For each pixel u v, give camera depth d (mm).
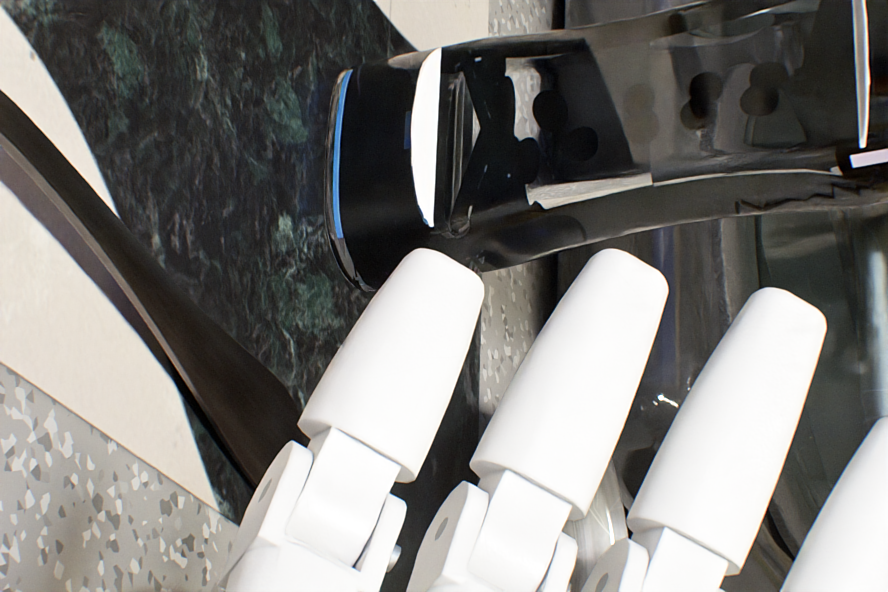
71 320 365
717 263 570
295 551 236
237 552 242
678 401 535
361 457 245
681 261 552
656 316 263
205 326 394
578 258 560
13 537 342
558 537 254
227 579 242
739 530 261
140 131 396
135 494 376
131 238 370
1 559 338
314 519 242
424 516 481
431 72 462
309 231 452
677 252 553
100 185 380
